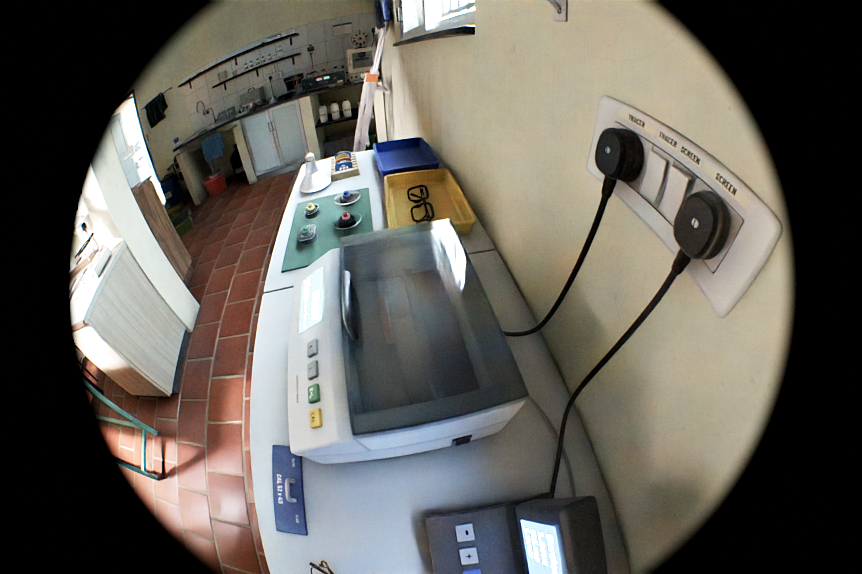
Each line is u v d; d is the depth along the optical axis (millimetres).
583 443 296
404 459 301
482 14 312
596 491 245
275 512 227
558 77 233
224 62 1737
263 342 411
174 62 1372
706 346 134
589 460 278
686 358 156
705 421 124
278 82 2318
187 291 1342
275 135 2375
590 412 307
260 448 292
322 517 238
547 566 108
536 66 260
